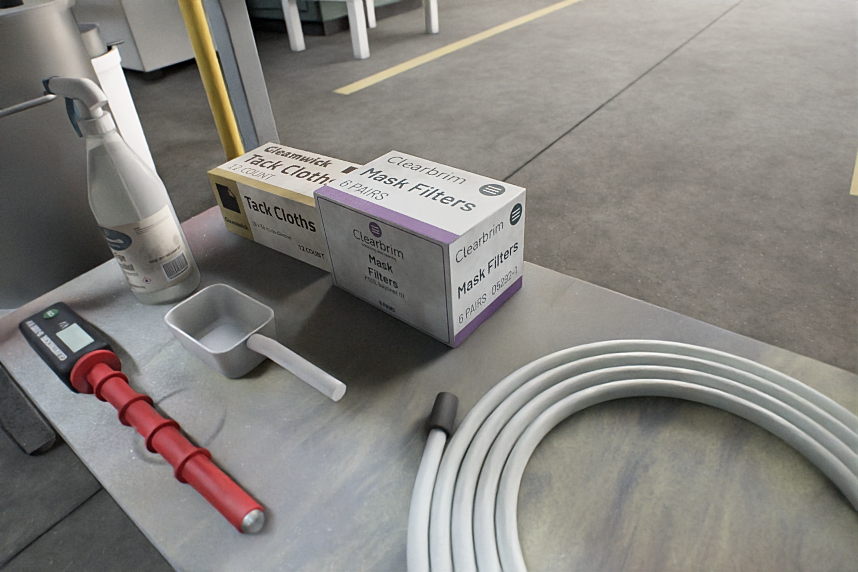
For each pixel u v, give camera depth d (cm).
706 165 130.8
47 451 73.2
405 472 44.8
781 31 238.0
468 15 309.9
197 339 60.1
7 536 62.8
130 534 62.4
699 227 108.2
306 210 65.0
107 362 54.0
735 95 170.8
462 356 55.5
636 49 224.2
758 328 83.2
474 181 58.4
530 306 61.2
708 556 37.2
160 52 238.0
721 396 46.9
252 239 77.4
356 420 49.7
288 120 179.7
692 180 124.9
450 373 53.7
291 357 49.7
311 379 48.0
